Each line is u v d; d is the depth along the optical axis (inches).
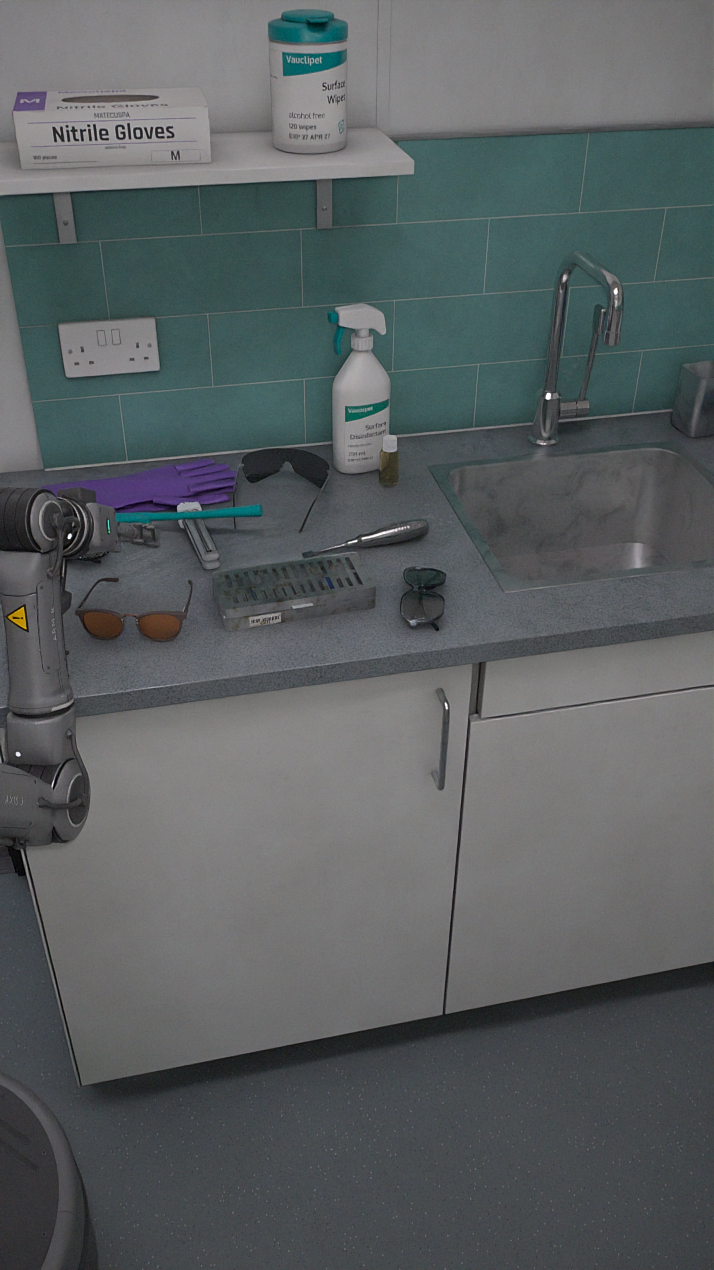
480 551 64.09
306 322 70.05
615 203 70.12
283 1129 74.08
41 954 85.38
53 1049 78.77
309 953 69.46
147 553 63.74
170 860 62.02
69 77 59.53
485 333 73.24
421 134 65.09
